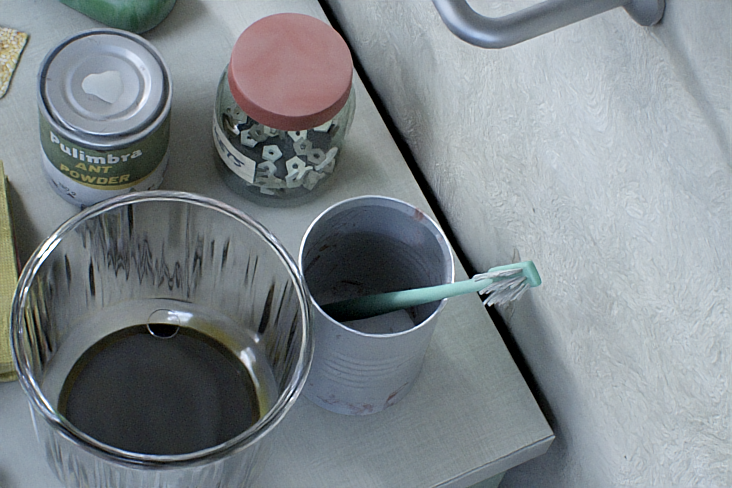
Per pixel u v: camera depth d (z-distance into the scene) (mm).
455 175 1026
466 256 1056
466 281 885
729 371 811
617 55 800
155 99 969
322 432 985
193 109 1057
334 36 978
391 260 983
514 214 969
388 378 955
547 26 740
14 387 976
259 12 1089
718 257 783
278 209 1037
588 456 996
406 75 1039
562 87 861
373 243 971
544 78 876
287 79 964
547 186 918
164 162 1022
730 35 710
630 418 927
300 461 977
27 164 1031
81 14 1074
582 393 972
